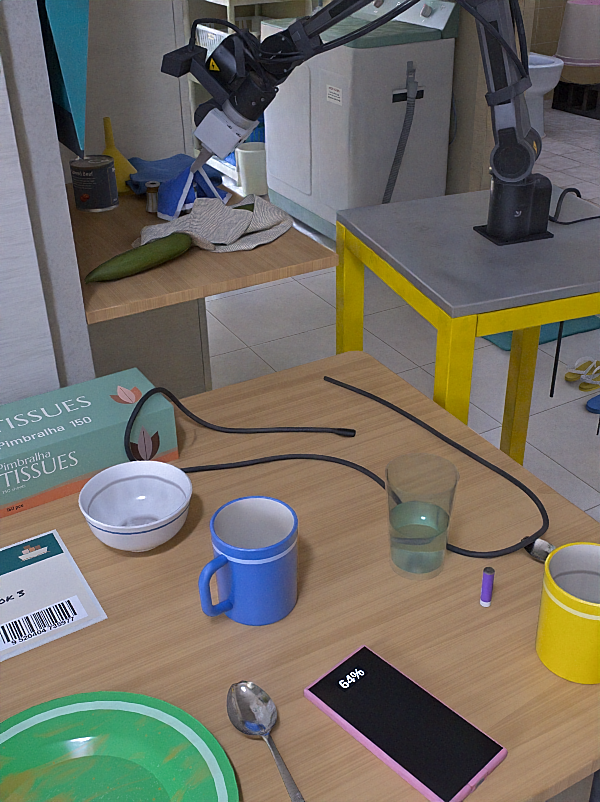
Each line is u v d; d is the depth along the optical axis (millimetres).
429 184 3574
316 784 703
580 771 714
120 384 1103
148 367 1977
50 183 1080
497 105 1249
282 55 1311
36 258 1071
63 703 750
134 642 836
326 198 3620
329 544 951
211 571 801
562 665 781
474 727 735
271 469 1072
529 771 710
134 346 1936
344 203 3506
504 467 1067
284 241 1390
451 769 701
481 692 778
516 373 1727
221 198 1475
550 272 1227
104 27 1618
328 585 897
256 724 750
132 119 1717
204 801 674
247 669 805
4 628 851
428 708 752
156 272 1292
